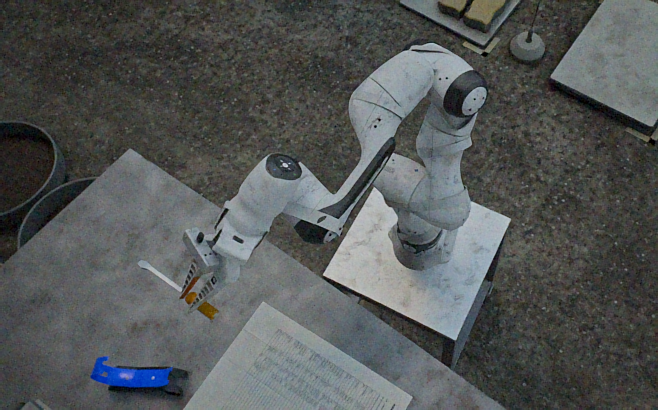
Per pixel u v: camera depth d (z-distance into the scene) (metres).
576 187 2.835
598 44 3.120
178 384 1.684
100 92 3.068
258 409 1.654
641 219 2.766
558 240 2.721
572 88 3.003
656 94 2.986
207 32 3.234
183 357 1.714
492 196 2.815
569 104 3.034
